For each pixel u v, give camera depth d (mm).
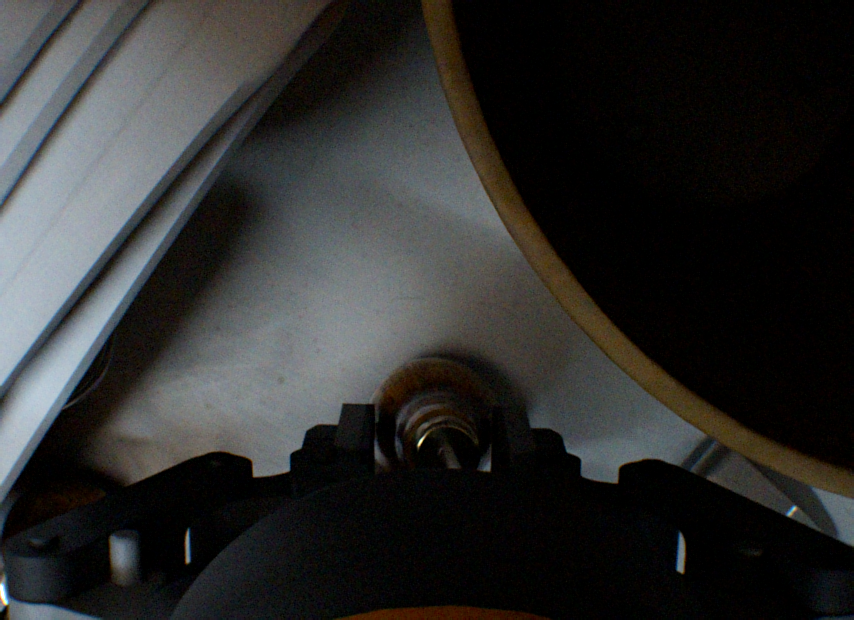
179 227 221
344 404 298
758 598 214
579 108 320
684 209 321
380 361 326
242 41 184
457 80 166
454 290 326
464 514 153
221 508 248
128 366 323
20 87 196
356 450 266
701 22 321
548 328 328
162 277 322
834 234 296
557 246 214
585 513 164
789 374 229
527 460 258
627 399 330
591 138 321
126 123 196
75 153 203
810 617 207
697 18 321
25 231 212
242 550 163
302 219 323
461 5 217
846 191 308
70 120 202
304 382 325
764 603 212
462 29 213
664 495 240
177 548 233
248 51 184
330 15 198
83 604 208
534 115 289
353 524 153
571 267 207
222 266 323
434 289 326
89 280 212
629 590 145
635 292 244
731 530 223
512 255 326
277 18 182
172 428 324
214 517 249
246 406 325
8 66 188
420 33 322
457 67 166
